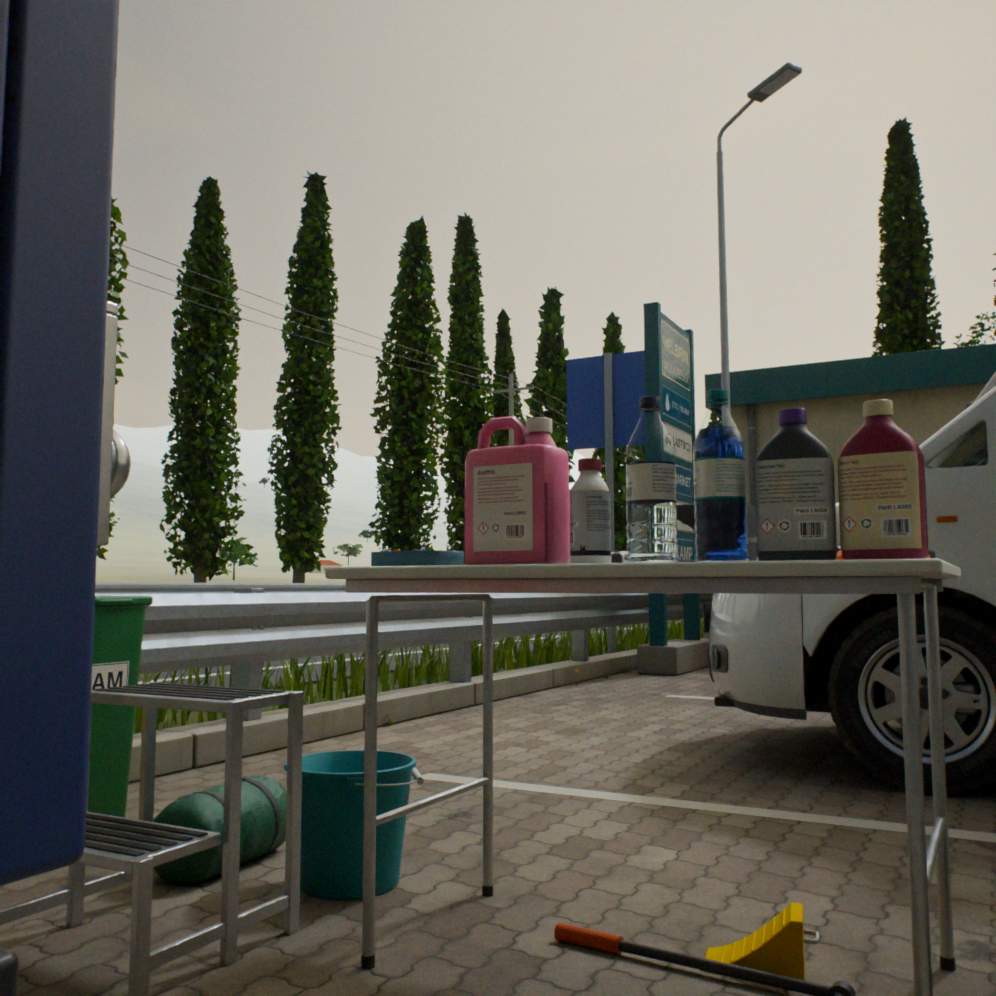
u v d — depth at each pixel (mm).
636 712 5050
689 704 5392
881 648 3122
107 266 230
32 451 209
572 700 5589
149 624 3361
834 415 9633
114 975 1632
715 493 1423
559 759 3674
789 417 1410
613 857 2341
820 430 9685
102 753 2641
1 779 199
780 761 3627
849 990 1495
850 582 1295
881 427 1344
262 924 1878
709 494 1428
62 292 218
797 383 9560
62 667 213
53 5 220
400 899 2027
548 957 1709
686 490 7934
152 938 1804
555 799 2981
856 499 1350
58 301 217
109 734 2663
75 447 219
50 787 209
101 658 2641
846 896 2044
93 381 224
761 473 1412
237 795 1713
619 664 7341
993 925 1868
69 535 217
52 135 218
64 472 216
